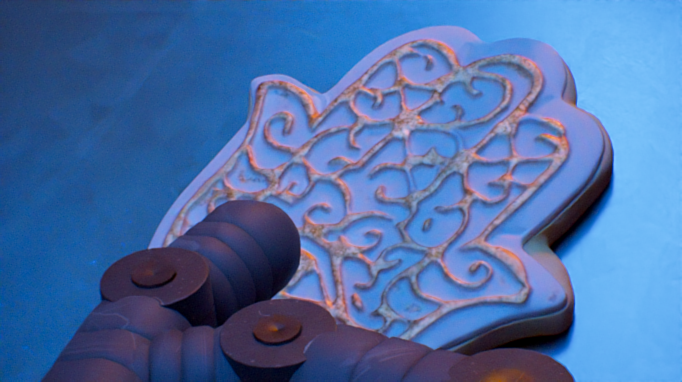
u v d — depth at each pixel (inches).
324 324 8.03
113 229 11.85
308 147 11.47
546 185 10.93
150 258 8.76
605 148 11.17
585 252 10.99
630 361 10.40
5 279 11.73
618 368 10.38
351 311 10.56
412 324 10.38
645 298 10.68
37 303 11.54
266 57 12.67
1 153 12.52
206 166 12.07
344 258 10.82
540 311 10.36
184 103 12.51
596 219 11.15
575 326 10.64
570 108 11.34
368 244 10.88
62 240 11.86
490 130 11.32
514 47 11.78
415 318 10.45
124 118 12.53
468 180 11.06
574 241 11.07
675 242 10.91
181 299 8.37
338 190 11.21
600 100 11.81
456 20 12.57
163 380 7.86
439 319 10.38
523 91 11.50
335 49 12.60
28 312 11.50
